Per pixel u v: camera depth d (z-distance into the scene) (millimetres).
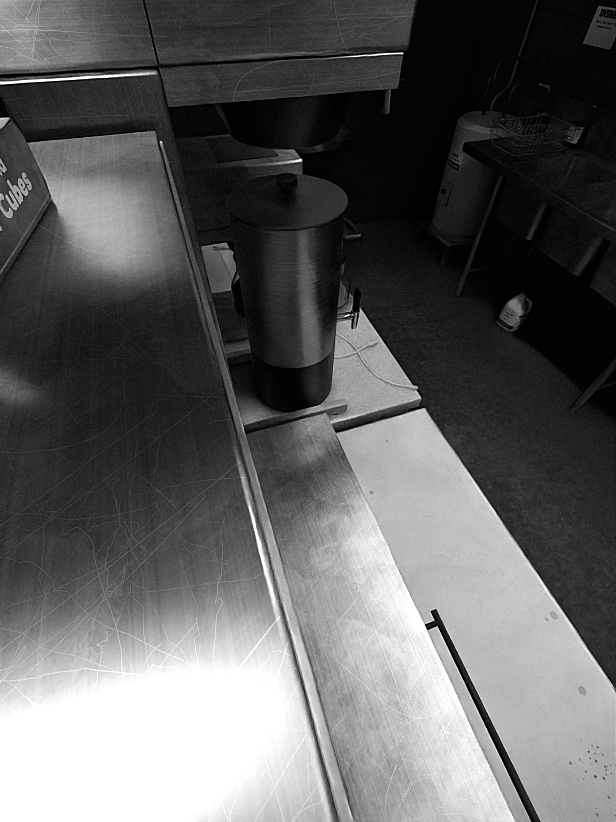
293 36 412
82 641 115
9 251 239
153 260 247
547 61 2360
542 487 1880
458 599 734
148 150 371
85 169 340
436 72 2854
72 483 147
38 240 262
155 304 218
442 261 3118
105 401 173
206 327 208
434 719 551
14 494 144
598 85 2149
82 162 350
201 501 143
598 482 1900
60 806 93
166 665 111
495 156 2238
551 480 1905
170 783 96
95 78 386
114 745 100
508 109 2727
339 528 726
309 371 896
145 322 208
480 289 2926
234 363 1110
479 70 2878
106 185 319
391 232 3472
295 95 453
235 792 95
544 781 577
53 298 221
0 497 143
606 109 2141
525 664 670
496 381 2324
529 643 690
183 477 149
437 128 3166
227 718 104
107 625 117
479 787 507
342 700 564
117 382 180
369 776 513
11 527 136
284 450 835
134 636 116
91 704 105
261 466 809
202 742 101
